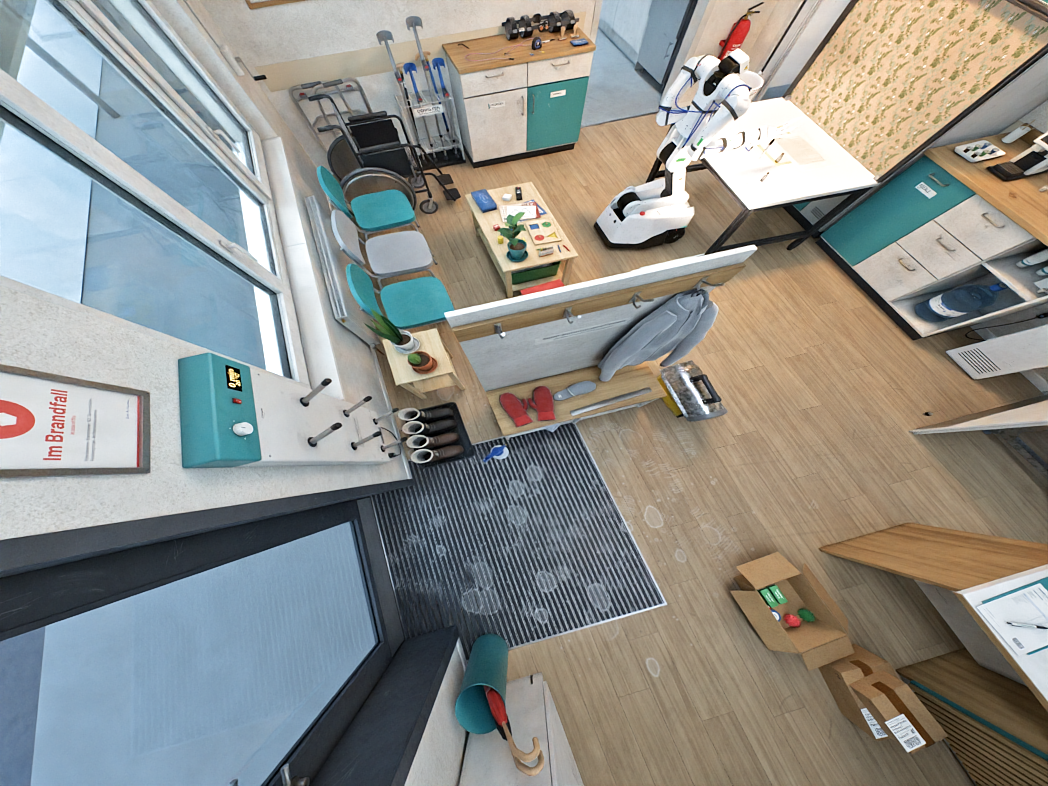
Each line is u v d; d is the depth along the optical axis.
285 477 1.073
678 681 1.785
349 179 2.527
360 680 1.421
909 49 1.834
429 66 2.610
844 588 1.919
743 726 1.710
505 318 1.026
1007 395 2.310
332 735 1.183
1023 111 1.916
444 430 2.283
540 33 2.567
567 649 1.849
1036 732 1.339
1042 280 1.884
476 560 2.024
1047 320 2.174
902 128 1.966
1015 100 1.811
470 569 2.008
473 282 2.792
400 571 2.016
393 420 2.322
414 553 2.048
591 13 2.595
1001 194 1.835
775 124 2.373
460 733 1.474
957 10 1.643
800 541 2.014
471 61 2.453
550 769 1.243
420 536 2.082
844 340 2.500
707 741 1.693
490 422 2.341
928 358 2.428
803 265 2.763
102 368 0.687
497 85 2.589
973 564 1.483
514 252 2.200
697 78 1.890
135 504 0.645
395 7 2.299
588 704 1.760
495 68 2.476
